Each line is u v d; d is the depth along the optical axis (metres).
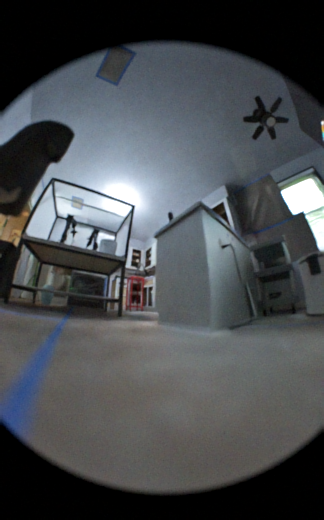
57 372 0.160
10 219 2.197
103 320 1.022
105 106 0.902
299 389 0.093
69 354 0.254
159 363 0.282
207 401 0.132
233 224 2.045
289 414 0.062
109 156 1.683
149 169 2.016
